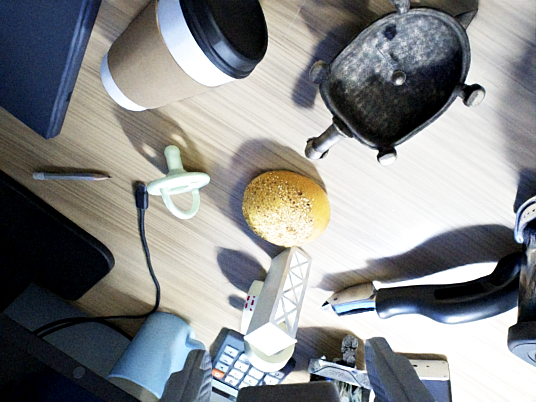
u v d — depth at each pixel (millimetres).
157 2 191
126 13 249
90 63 282
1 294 444
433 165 250
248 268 374
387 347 182
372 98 229
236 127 278
